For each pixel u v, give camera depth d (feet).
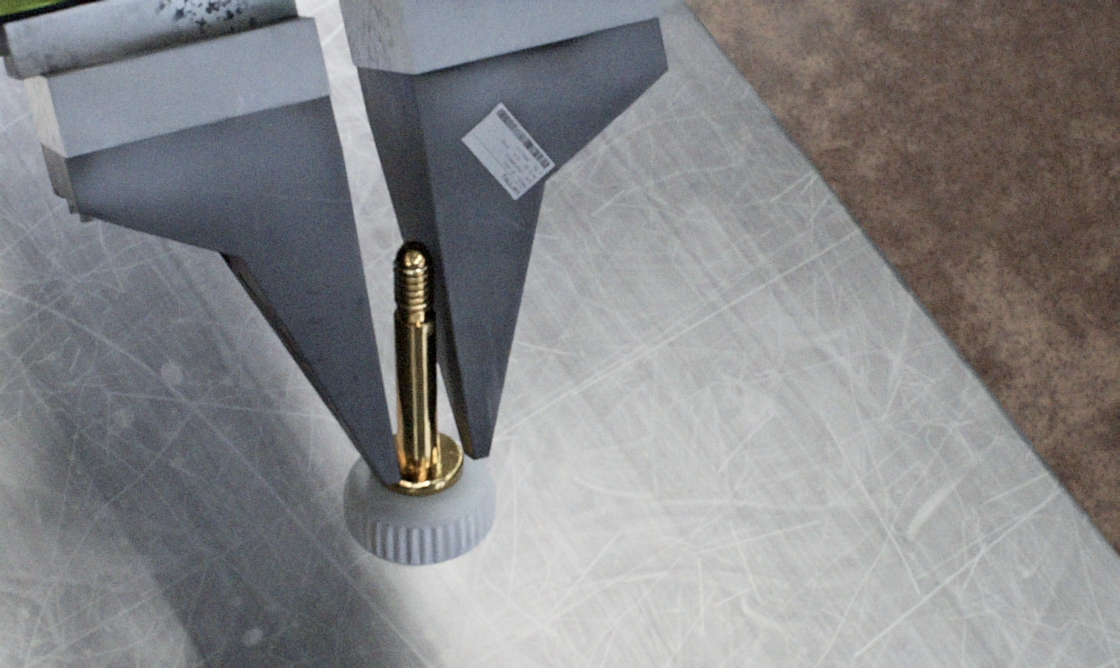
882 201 5.745
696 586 2.091
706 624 2.077
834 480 2.147
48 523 2.067
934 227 5.726
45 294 2.163
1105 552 2.138
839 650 2.076
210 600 2.049
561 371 2.172
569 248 2.229
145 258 2.188
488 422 1.228
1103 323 5.649
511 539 2.096
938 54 5.947
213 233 1.141
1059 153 5.849
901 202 5.749
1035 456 2.175
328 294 1.173
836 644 2.078
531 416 2.150
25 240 2.186
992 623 2.099
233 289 2.181
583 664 2.051
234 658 2.028
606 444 2.144
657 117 2.300
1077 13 6.039
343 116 2.272
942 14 6.002
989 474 2.163
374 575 2.071
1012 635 2.096
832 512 2.133
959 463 2.165
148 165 1.122
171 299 2.172
